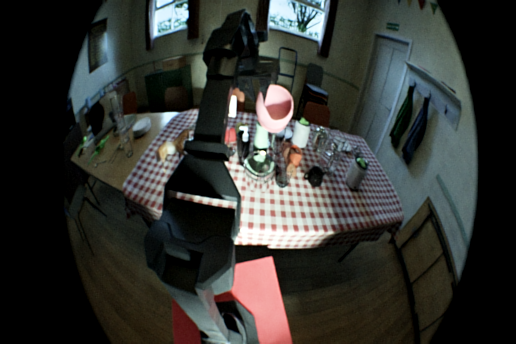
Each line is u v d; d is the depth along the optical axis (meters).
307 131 0.841
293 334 0.718
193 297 0.086
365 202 0.669
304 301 0.894
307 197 0.642
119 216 0.890
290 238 0.555
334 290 0.952
